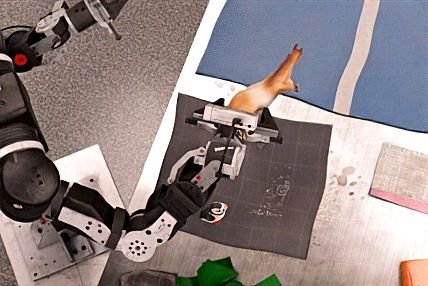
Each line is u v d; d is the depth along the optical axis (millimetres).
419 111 1980
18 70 1889
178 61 3029
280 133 1958
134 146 2880
